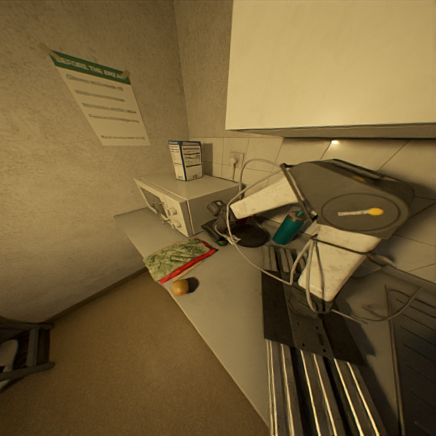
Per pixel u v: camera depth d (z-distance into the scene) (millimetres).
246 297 373
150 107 575
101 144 540
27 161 443
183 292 352
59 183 524
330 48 132
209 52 462
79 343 804
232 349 279
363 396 212
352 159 365
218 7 384
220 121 580
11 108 373
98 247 793
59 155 482
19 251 563
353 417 198
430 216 329
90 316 927
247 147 556
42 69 370
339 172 125
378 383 244
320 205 147
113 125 529
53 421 582
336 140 366
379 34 112
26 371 613
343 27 121
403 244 392
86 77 423
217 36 422
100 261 859
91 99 455
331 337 272
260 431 576
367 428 188
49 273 694
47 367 690
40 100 395
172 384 679
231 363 261
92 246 765
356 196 119
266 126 208
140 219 717
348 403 209
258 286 403
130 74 483
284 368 237
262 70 175
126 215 750
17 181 453
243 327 312
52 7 333
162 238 585
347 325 322
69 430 565
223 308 347
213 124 613
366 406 204
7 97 360
